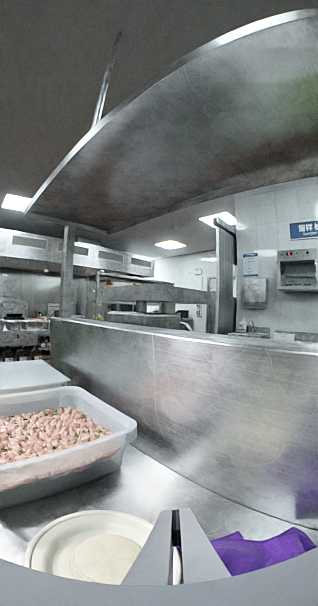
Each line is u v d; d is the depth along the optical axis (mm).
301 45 111
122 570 143
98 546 176
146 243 6143
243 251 2831
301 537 159
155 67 1081
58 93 1277
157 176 531
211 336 383
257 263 2687
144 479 340
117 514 234
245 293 2686
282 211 2411
